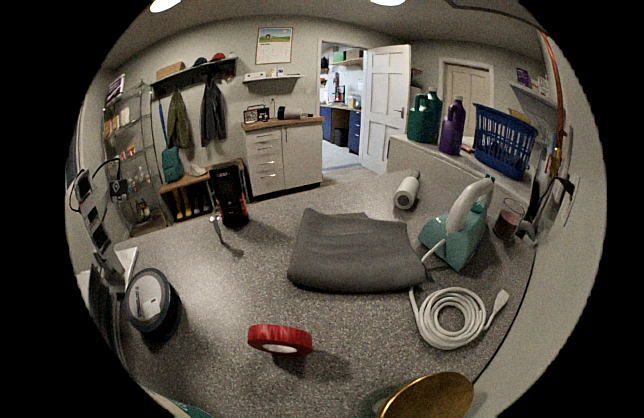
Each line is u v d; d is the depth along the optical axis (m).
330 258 0.312
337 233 0.372
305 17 1.591
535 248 0.335
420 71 2.414
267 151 1.959
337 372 0.160
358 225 0.398
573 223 0.097
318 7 1.340
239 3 0.851
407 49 1.717
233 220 0.392
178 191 1.802
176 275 0.251
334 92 4.569
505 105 1.444
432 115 0.776
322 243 0.343
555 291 0.078
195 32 0.997
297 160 2.188
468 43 1.430
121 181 0.136
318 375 0.155
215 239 0.355
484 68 1.464
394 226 0.399
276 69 1.882
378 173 2.947
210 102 1.595
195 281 0.253
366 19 1.689
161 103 1.271
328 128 4.302
